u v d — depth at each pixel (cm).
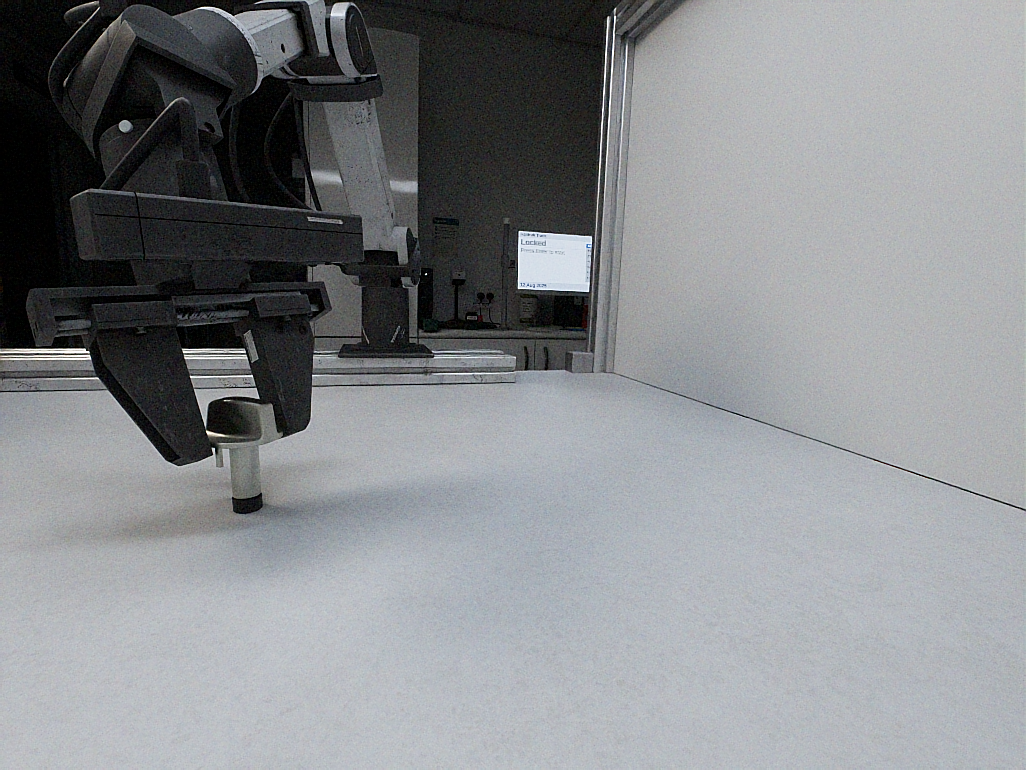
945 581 22.8
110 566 21.7
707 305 62.2
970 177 34.1
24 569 21.0
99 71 25.0
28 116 279.7
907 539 27.0
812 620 19.7
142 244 19.1
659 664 17.1
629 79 78.2
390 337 68.5
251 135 448.8
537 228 284.0
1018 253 31.6
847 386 43.8
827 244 45.5
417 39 193.4
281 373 29.0
